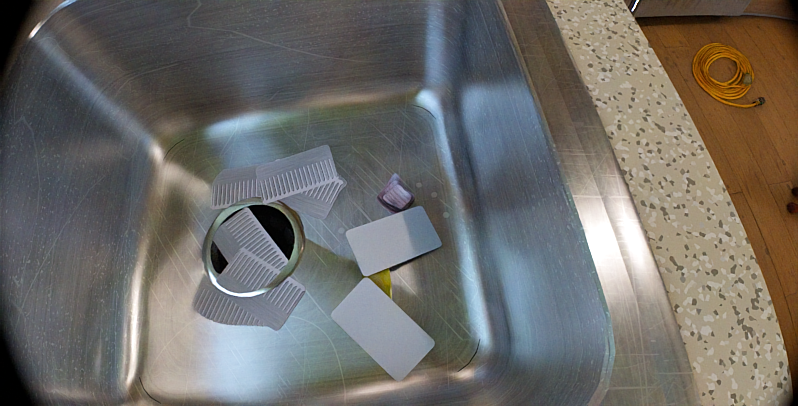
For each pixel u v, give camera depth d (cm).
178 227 40.3
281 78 41.5
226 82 40.7
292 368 34.1
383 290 35.1
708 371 14.9
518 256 26.9
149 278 37.9
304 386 33.3
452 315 35.5
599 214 17.8
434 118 44.6
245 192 41.8
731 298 16.1
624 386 14.7
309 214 40.3
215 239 39.7
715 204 18.0
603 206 18.0
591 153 19.1
